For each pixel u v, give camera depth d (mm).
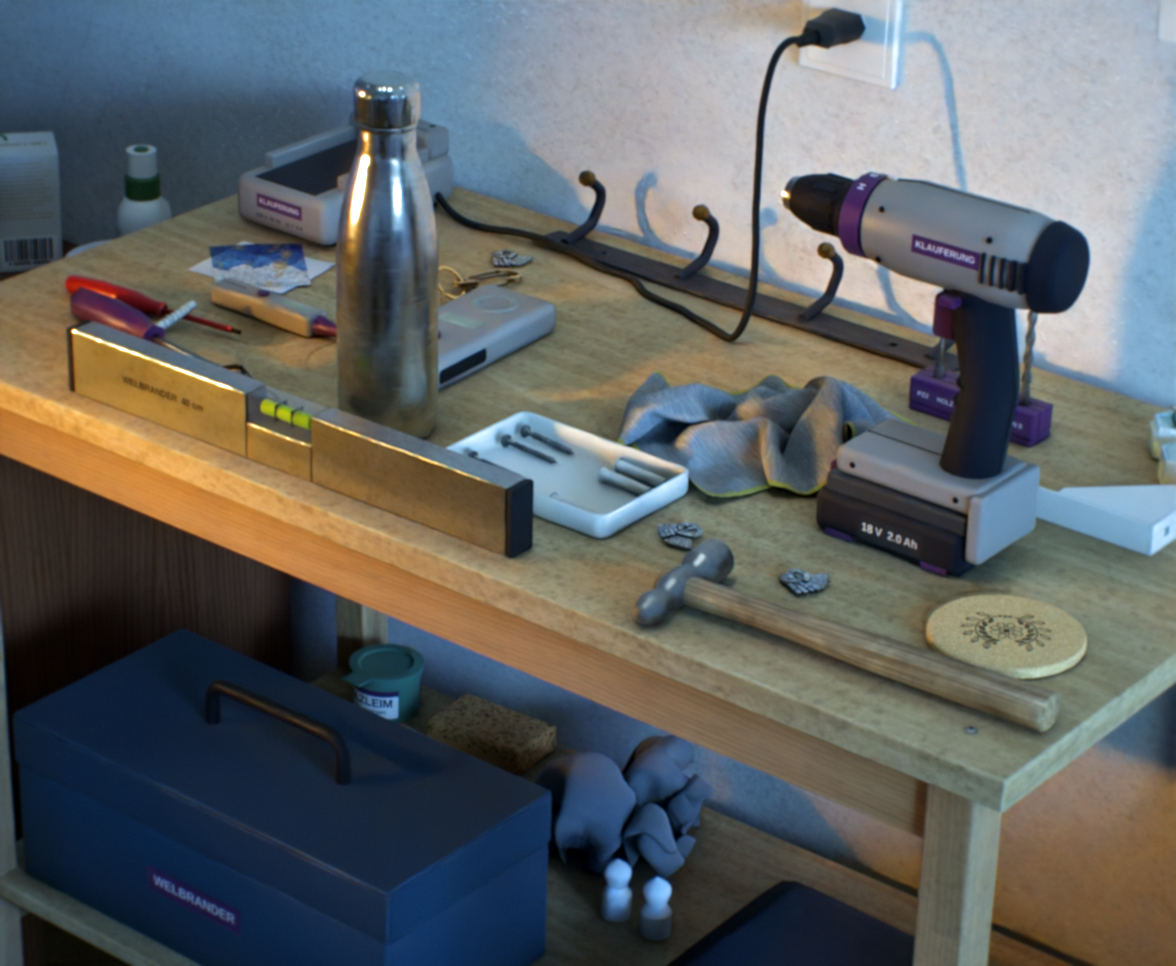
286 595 2996
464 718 2768
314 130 2807
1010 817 2559
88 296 2383
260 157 2862
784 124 2473
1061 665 1937
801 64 2434
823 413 2190
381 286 2153
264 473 2168
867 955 2425
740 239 2539
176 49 2886
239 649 2963
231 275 2487
